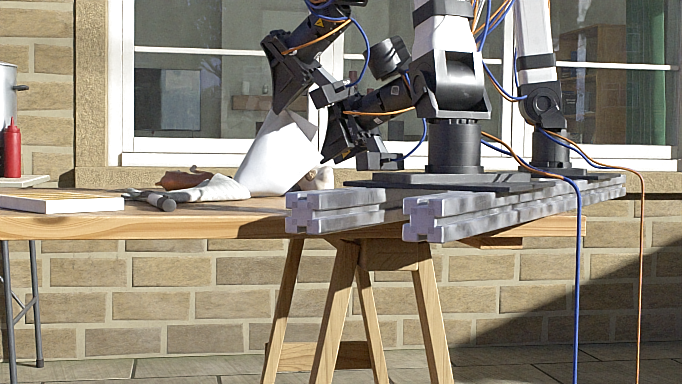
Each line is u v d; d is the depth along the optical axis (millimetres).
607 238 3723
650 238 3766
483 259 3621
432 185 927
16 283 3263
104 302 3329
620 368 3318
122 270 3337
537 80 1394
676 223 3786
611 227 3725
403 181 940
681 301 3810
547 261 3676
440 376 1142
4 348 3266
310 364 1691
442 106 1011
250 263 3432
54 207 1027
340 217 856
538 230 1111
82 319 3316
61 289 3298
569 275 3700
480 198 851
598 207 3709
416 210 772
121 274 3337
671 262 3791
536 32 1399
